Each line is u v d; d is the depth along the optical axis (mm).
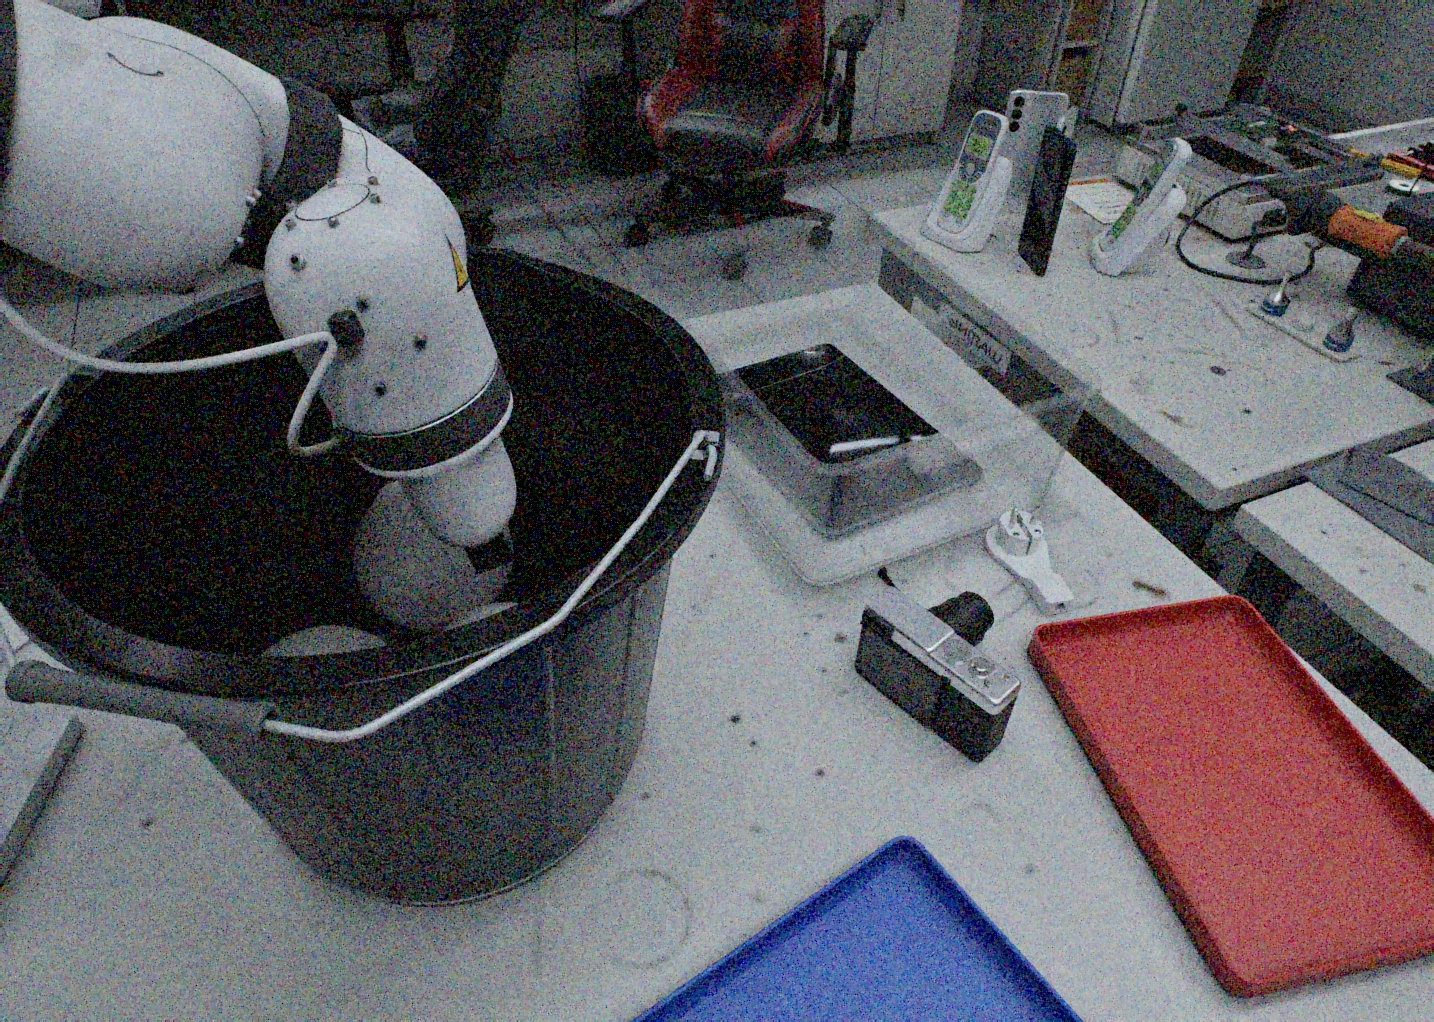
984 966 522
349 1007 501
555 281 562
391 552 562
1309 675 660
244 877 554
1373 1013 511
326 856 486
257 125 381
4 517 391
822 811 597
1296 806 603
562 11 3269
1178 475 926
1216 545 1993
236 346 538
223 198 336
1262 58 4211
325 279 354
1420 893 560
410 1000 505
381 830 449
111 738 624
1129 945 536
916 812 598
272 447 574
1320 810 601
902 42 3384
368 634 550
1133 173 1404
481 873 506
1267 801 605
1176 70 3735
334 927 533
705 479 418
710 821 590
